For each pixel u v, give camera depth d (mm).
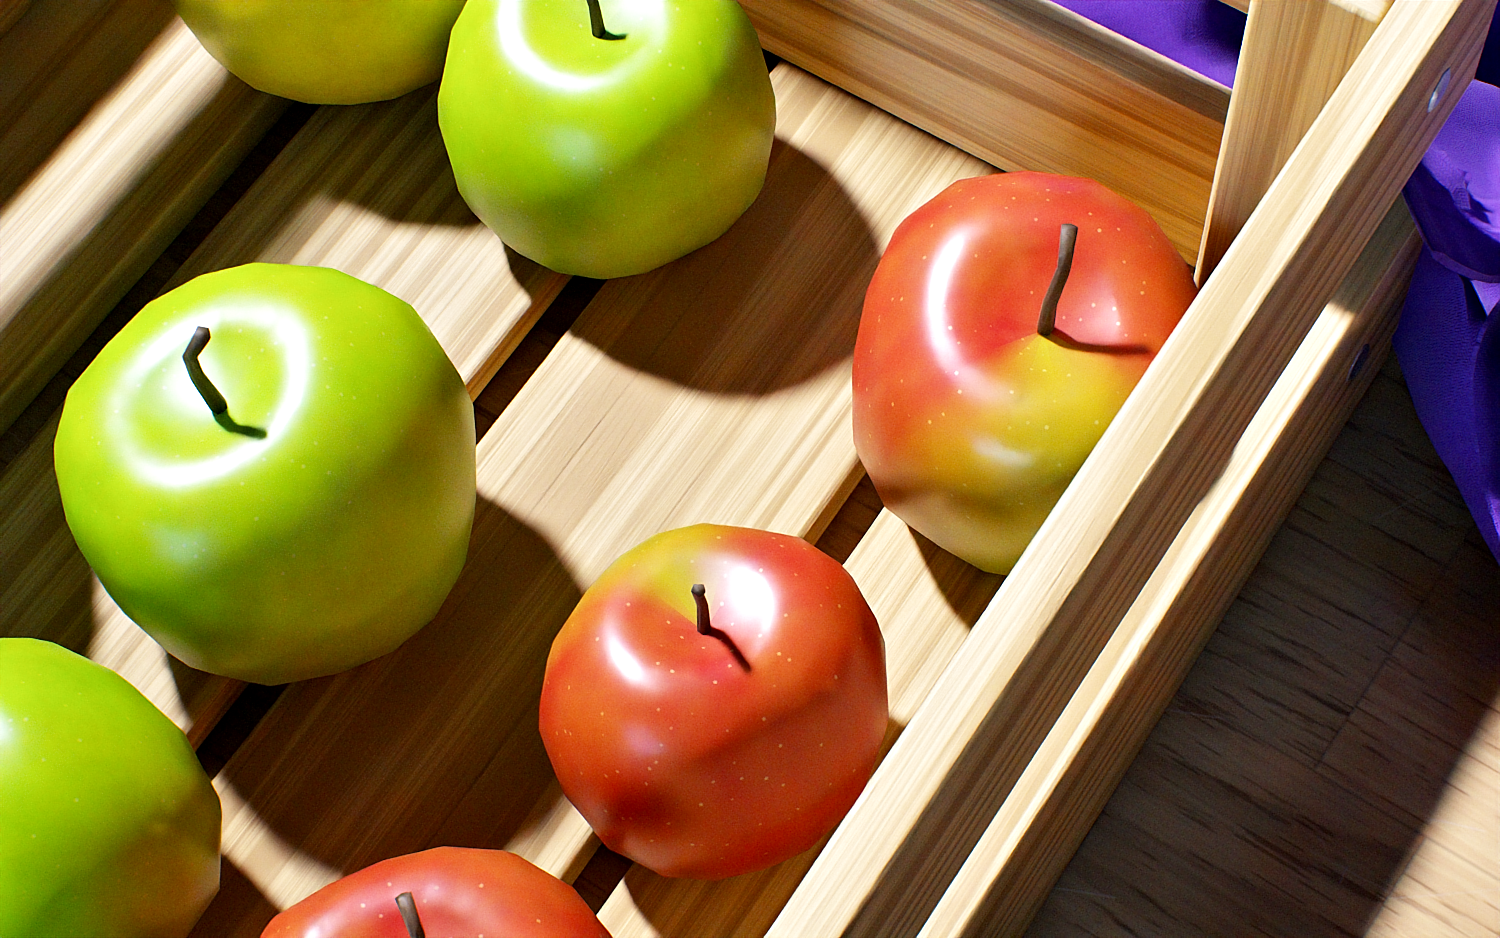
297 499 514
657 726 506
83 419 526
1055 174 552
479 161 578
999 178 545
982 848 497
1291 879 555
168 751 505
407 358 532
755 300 603
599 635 515
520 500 581
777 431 588
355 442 518
